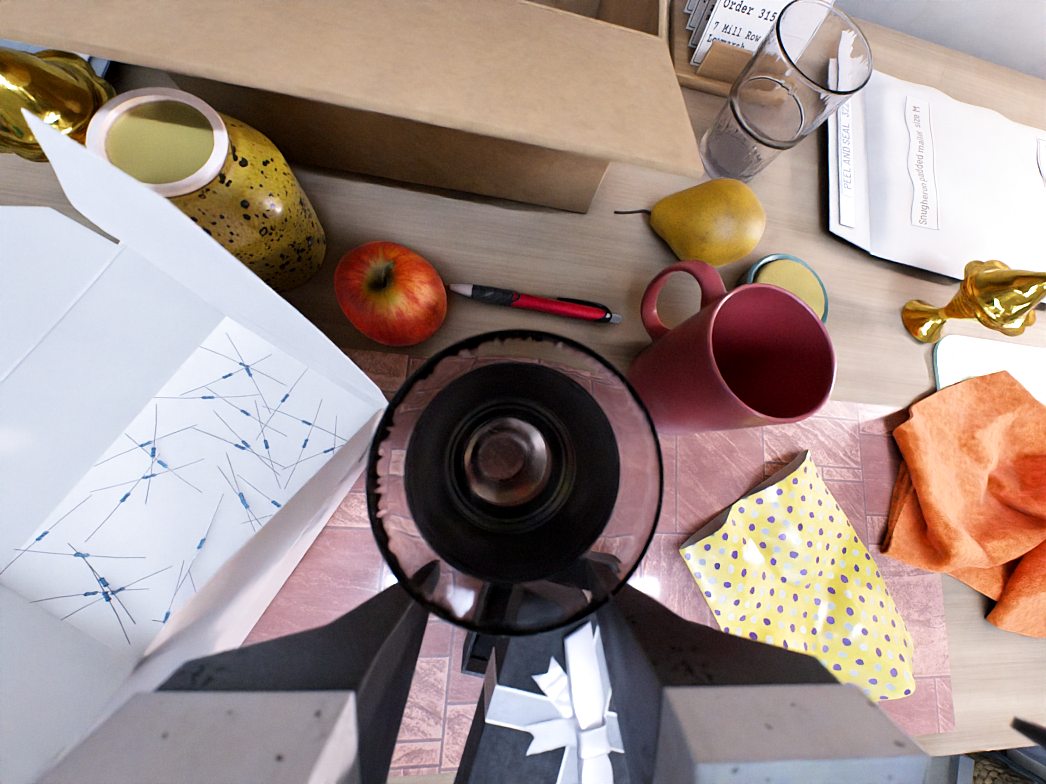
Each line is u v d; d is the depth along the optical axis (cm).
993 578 28.6
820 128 33.9
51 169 22.0
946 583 28.7
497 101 11.2
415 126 21.1
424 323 20.1
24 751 14.0
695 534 25.4
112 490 19.9
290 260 20.6
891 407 30.2
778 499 25.8
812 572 25.8
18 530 18.2
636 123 12.2
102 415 18.9
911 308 32.0
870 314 31.5
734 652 6.8
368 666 6.3
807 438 28.3
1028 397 30.1
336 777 5.1
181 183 15.0
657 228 27.1
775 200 31.6
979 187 33.5
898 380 31.0
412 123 20.9
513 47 12.9
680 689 5.8
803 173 32.7
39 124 8.7
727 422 18.7
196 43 9.7
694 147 12.2
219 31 10.1
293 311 11.4
